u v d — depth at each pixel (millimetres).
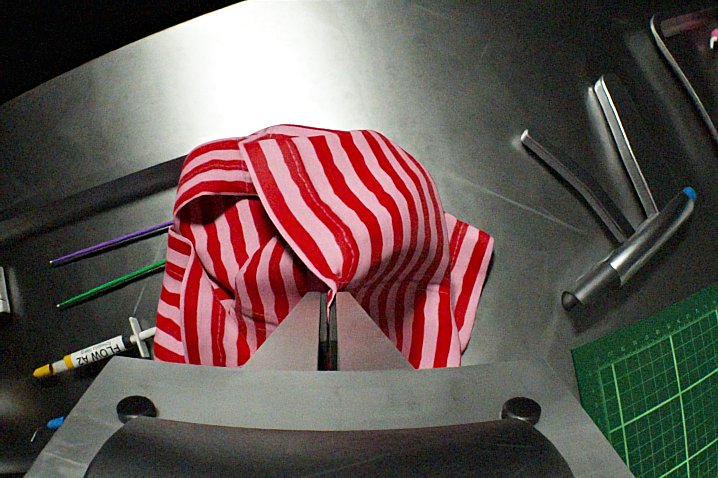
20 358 217
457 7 313
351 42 299
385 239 175
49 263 239
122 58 292
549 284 246
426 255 204
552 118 284
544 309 241
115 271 240
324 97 283
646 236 235
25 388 211
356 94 285
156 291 237
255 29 301
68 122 274
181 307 202
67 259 241
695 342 228
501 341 234
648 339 230
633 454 205
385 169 207
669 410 213
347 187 194
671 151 279
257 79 287
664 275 247
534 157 273
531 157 273
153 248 246
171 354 209
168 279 225
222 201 239
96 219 250
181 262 226
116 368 70
